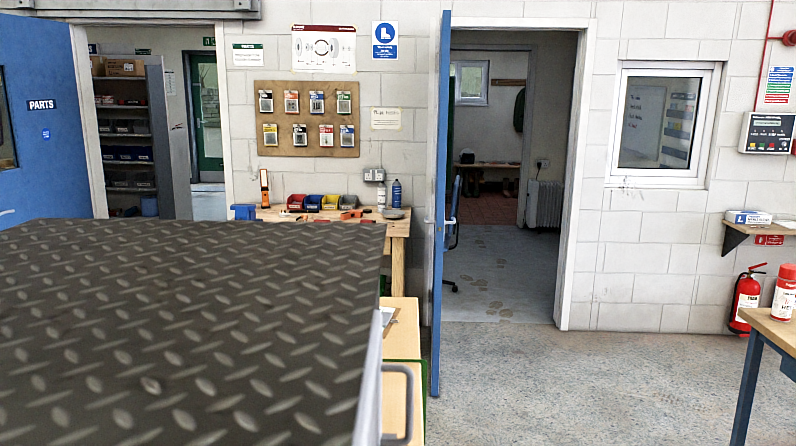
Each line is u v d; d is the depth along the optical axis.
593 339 3.944
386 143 3.791
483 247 6.062
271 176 3.877
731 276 3.937
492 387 3.313
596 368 3.548
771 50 3.553
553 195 6.524
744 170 3.747
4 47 3.112
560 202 6.511
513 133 8.967
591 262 3.947
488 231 6.700
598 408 3.115
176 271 0.669
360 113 3.748
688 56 3.580
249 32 3.643
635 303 4.015
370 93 3.712
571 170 3.842
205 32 8.754
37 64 3.370
